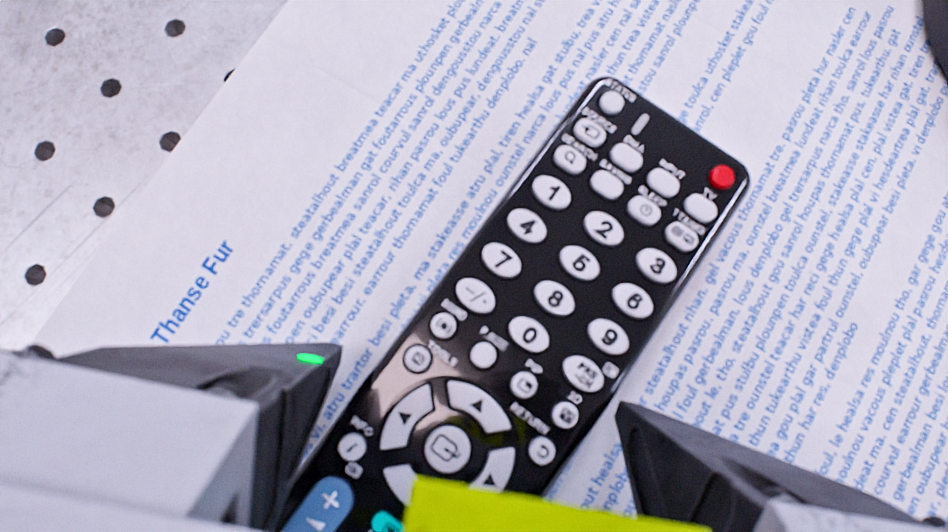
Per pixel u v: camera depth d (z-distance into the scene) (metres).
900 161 0.162
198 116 0.160
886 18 0.171
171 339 0.148
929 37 0.165
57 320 0.148
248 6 0.167
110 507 0.053
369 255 0.154
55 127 0.158
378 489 0.123
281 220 0.155
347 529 0.122
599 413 0.128
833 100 0.165
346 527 0.122
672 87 0.165
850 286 0.155
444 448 0.123
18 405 0.063
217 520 0.065
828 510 0.082
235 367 0.095
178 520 0.053
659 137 0.140
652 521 0.052
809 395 0.149
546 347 0.134
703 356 0.151
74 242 0.153
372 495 0.123
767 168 0.161
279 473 0.095
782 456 0.146
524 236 0.133
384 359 0.129
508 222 0.134
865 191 0.160
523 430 0.126
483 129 0.161
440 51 0.165
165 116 0.160
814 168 0.161
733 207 0.137
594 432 0.146
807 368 0.151
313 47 0.164
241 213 0.155
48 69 0.162
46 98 0.160
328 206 0.156
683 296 0.153
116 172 0.156
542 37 0.166
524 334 0.128
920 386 0.150
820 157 0.162
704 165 0.139
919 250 0.157
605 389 0.128
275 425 0.088
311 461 0.124
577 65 0.165
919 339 0.153
